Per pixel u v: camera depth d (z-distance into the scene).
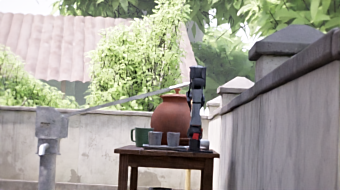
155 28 12.214
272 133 2.633
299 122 2.014
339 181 1.477
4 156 10.271
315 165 1.736
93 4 24.423
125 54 11.762
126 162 4.528
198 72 4.612
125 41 12.244
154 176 10.217
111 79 11.895
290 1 21.045
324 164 1.625
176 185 10.205
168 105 5.291
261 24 19.593
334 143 1.526
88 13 25.346
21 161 10.263
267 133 2.795
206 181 4.514
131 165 4.537
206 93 24.530
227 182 5.269
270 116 2.722
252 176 3.292
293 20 21.489
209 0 22.322
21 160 10.264
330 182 1.549
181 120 5.232
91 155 10.246
